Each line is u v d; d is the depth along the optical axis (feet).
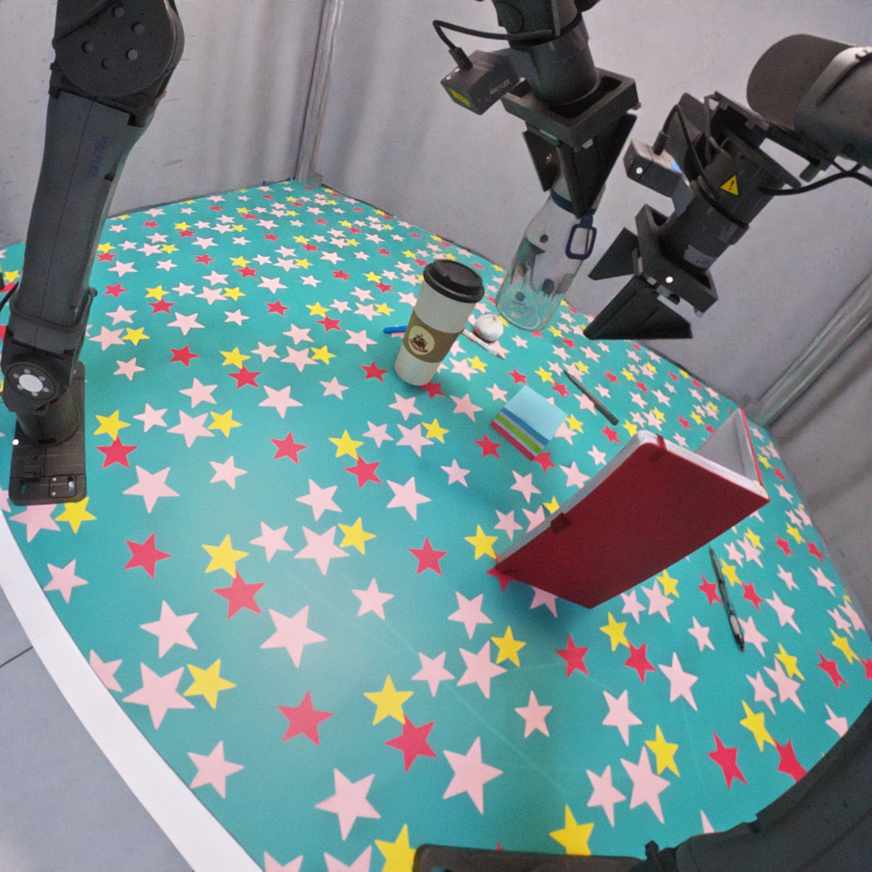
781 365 1.383
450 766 0.476
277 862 0.332
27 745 1.445
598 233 2.309
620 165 2.057
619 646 0.646
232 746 0.535
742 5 1.084
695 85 1.470
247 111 3.209
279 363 1.697
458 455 1.342
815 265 1.146
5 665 1.881
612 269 1.039
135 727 0.549
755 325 1.514
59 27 0.513
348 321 2.027
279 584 0.910
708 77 1.394
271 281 2.268
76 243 0.790
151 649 0.715
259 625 0.805
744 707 0.396
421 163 3.185
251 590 0.888
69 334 0.915
